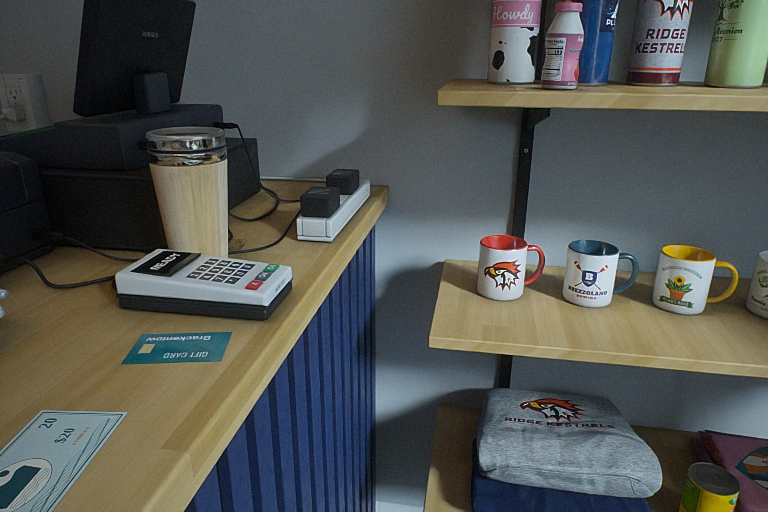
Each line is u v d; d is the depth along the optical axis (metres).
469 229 1.150
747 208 1.042
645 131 1.027
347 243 0.803
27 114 1.186
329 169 1.158
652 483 0.886
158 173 0.620
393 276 1.216
